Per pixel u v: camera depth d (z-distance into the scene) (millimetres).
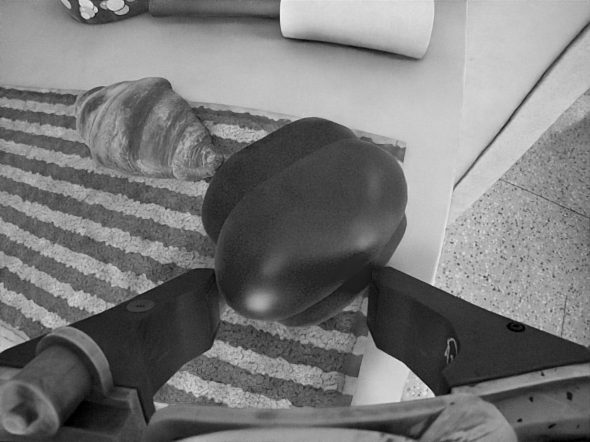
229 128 204
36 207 193
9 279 177
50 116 220
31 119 221
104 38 253
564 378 55
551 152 1159
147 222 185
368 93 214
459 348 73
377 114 208
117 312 91
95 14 247
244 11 216
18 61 256
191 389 155
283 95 216
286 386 155
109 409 54
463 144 559
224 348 162
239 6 212
